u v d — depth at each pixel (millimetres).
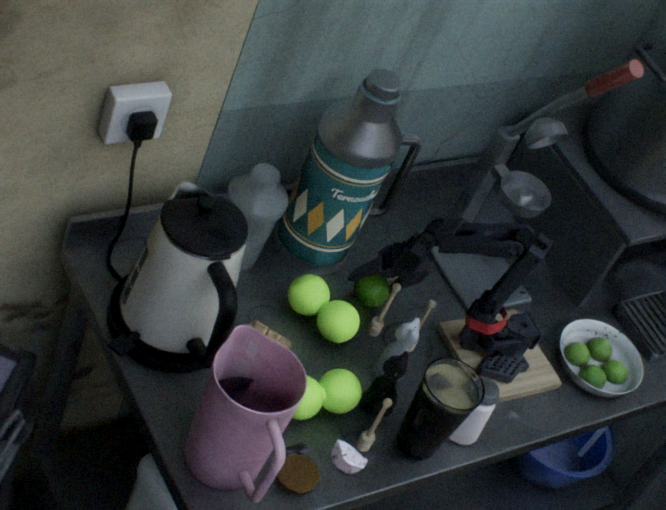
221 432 1543
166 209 1630
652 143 1958
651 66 1870
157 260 1636
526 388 1912
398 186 1932
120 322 1738
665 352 2061
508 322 1890
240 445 1550
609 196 2027
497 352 1943
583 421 1926
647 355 2060
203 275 1627
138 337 1707
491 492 2448
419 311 1970
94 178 1793
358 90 1752
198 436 1587
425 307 1980
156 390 1706
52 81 1603
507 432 1861
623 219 1998
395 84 1739
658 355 2050
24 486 2269
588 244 2051
